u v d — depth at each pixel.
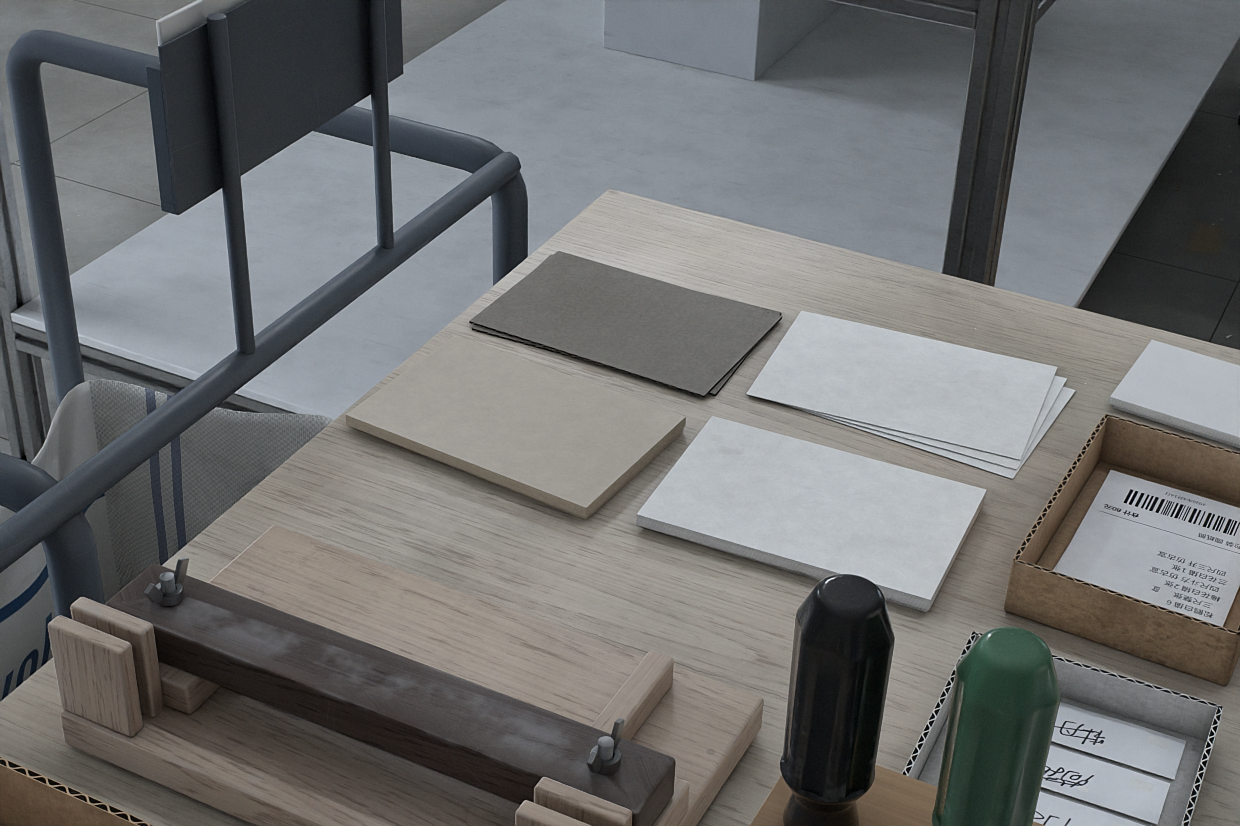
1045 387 1.039
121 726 0.758
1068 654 0.853
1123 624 0.847
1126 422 0.961
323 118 1.054
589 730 0.720
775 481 0.943
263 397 2.028
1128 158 2.589
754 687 0.828
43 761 0.776
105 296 2.190
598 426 0.979
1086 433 1.006
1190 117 2.714
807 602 0.556
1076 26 2.996
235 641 0.757
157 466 1.523
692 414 1.010
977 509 0.930
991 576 0.899
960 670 0.542
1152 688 0.802
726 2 2.729
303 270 2.256
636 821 0.687
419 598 0.839
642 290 1.113
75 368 1.566
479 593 0.877
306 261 2.275
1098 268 2.323
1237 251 2.867
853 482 0.944
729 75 2.786
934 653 0.851
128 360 2.100
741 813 0.764
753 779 0.780
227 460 1.507
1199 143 3.192
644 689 0.771
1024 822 0.558
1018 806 0.552
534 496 0.935
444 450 0.957
